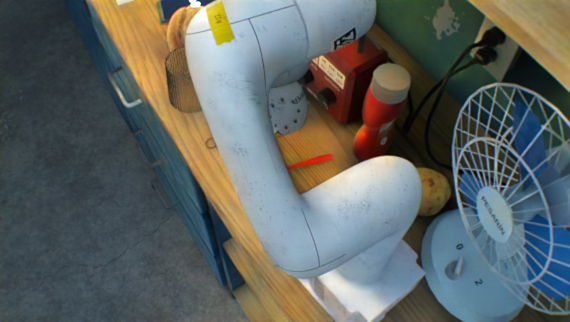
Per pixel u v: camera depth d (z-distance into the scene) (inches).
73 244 64.70
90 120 75.91
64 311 59.61
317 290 26.85
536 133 18.10
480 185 23.08
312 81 33.66
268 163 16.08
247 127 15.53
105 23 39.55
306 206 17.82
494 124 33.78
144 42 38.17
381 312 24.42
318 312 27.27
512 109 31.50
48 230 65.64
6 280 61.32
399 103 27.71
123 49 37.76
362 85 31.19
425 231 30.03
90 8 47.51
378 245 21.27
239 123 15.49
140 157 72.43
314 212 18.01
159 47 37.87
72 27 87.49
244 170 16.35
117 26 39.20
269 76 15.76
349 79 30.07
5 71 81.63
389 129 30.60
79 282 61.85
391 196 18.79
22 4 91.63
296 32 15.45
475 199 24.19
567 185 19.36
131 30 38.92
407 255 26.02
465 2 30.64
